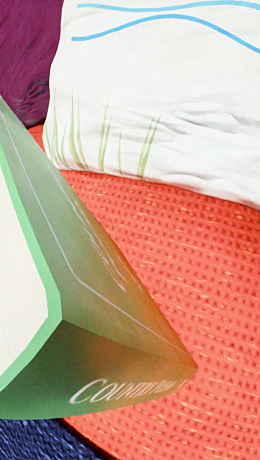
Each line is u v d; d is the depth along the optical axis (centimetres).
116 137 23.4
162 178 24.9
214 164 20.8
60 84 24.2
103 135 24.1
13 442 26.5
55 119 26.2
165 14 17.6
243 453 19.3
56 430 25.3
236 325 24.1
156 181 26.6
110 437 24.2
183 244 29.0
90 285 6.5
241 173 20.5
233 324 24.2
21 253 5.3
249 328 23.5
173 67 19.3
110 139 23.9
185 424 22.5
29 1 30.1
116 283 10.8
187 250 28.6
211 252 27.5
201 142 20.6
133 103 21.4
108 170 26.8
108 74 21.3
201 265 27.4
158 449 22.3
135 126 22.1
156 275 28.9
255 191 20.9
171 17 17.6
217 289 25.9
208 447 20.8
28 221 5.1
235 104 18.1
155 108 21.1
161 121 21.4
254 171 20.0
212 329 24.7
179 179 23.7
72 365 5.0
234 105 18.2
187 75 19.2
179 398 23.6
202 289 26.5
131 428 23.9
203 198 30.0
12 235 5.6
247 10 14.7
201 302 26.1
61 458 23.7
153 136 22.2
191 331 25.4
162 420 23.3
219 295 25.6
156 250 29.9
